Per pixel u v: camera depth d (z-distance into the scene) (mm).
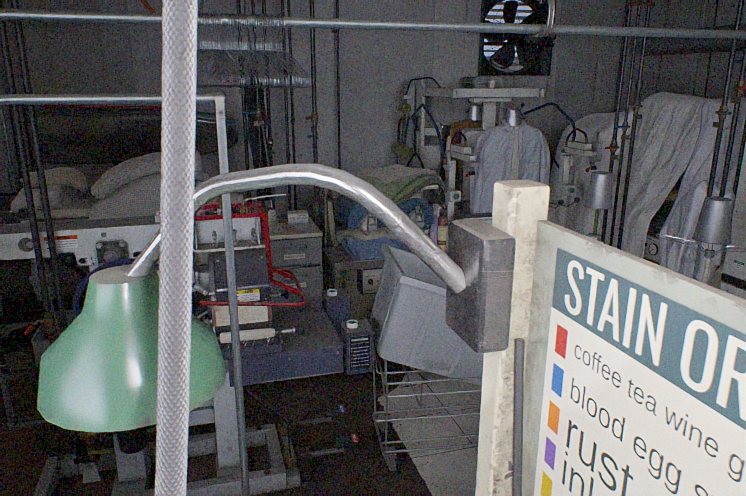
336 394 3356
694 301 232
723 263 3619
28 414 3150
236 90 4730
